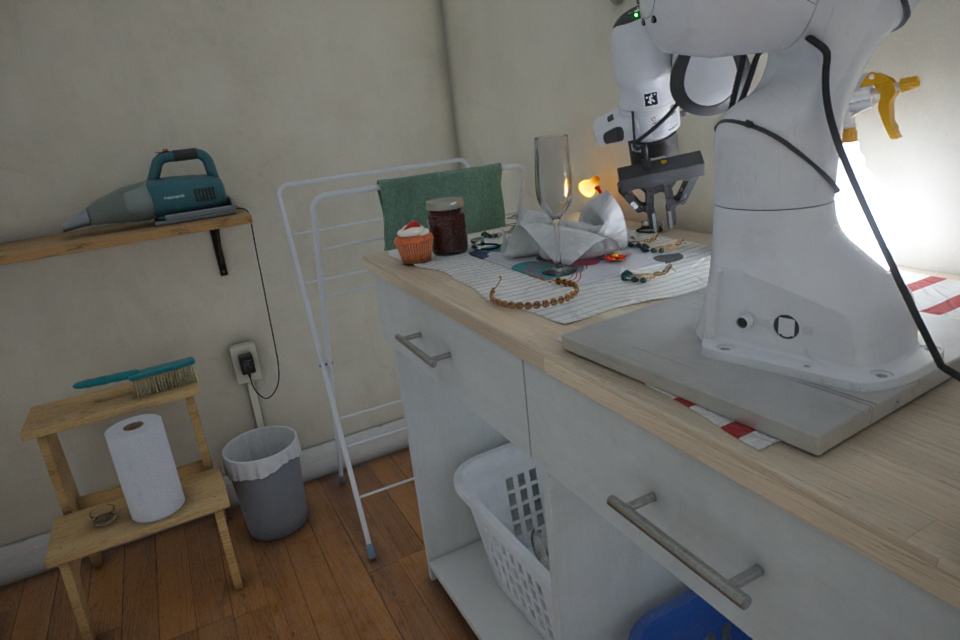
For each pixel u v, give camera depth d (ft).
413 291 3.614
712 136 3.786
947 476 1.463
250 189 6.001
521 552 3.890
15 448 5.610
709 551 1.917
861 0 1.744
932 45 2.657
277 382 6.563
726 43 1.798
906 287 1.727
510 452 5.091
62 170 5.289
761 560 1.731
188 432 6.268
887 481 1.468
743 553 1.787
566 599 3.157
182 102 5.574
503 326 2.735
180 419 6.204
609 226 3.438
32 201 5.245
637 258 3.526
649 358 2.105
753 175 1.912
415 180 4.906
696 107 2.742
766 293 1.942
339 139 6.271
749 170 1.916
